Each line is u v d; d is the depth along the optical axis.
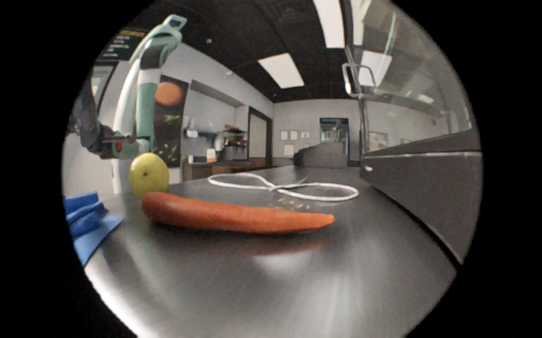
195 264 0.053
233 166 1.599
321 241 0.083
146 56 0.168
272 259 0.066
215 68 1.682
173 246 0.063
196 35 0.865
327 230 0.097
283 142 3.943
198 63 1.346
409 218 0.086
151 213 0.075
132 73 0.215
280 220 0.086
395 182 0.120
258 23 0.877
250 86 2.709
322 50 1.352
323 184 0.281
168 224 0.088
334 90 2.657
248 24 0.881
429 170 0.052
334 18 0.606
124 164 0.314
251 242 0.083
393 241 0.062
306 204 0.164
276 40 1.246
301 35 1.091
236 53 1.516
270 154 3.982
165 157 1.253
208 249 0.069
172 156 1.345
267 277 0.052
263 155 4.265
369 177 0.239
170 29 0.166
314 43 1.224
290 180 0.350
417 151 0.071
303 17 0.721
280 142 3.982
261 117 3.504
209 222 0.083
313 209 0.146
